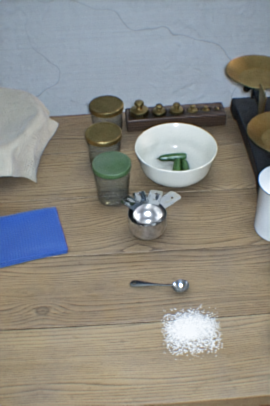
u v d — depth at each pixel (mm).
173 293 1263
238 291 1263
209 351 1157
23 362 1146
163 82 2165
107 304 1246
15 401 1085
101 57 2088
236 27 2044
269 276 1291
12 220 1418
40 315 1228
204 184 1512
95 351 1163
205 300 1248
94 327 1204
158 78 2153
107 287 1279
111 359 1149
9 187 1518
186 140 1562
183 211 1443
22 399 1088
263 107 1484
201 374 1121
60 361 1147
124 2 1964
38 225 1409
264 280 1283
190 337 1181
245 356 1147
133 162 1580
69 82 2142
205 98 2216
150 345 1171
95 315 1226
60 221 1426
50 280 1295
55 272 1311
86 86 2156
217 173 1542
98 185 1517
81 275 1304
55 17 1983
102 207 1458
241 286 1273
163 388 1101
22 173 1474
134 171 1554
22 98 1555
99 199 1479
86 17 1989
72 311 1234
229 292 1262
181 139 1565
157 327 1201
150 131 1537
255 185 1506
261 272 1300
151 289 1272
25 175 1482
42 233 1390
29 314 1230
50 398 1089
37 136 1475
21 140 1430
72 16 1984
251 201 1464
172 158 1544
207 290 1267
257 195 1479
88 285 1283
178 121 1669
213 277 1293
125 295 1262
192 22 2025
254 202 1461
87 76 2131
